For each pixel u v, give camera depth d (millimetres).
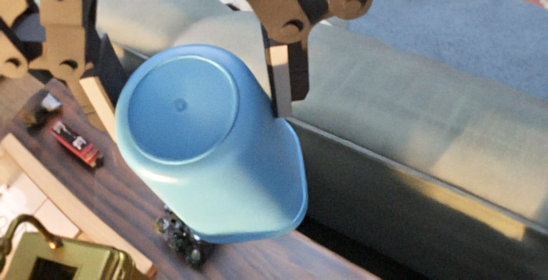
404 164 371
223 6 654
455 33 1003
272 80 146
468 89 380
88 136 494
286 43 132
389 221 456
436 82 394
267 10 122
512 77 891
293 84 154
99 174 450
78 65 128
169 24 585
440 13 1064
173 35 580
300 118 432
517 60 912
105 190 433
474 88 383
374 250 678
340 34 509
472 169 336
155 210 401
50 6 103
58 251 215
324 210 622
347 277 316
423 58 458
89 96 140
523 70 894
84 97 146
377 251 674
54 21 108
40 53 127
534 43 935
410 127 372
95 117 155
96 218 399
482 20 1018
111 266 208
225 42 508
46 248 218
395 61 429
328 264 327
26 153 492
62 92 570
